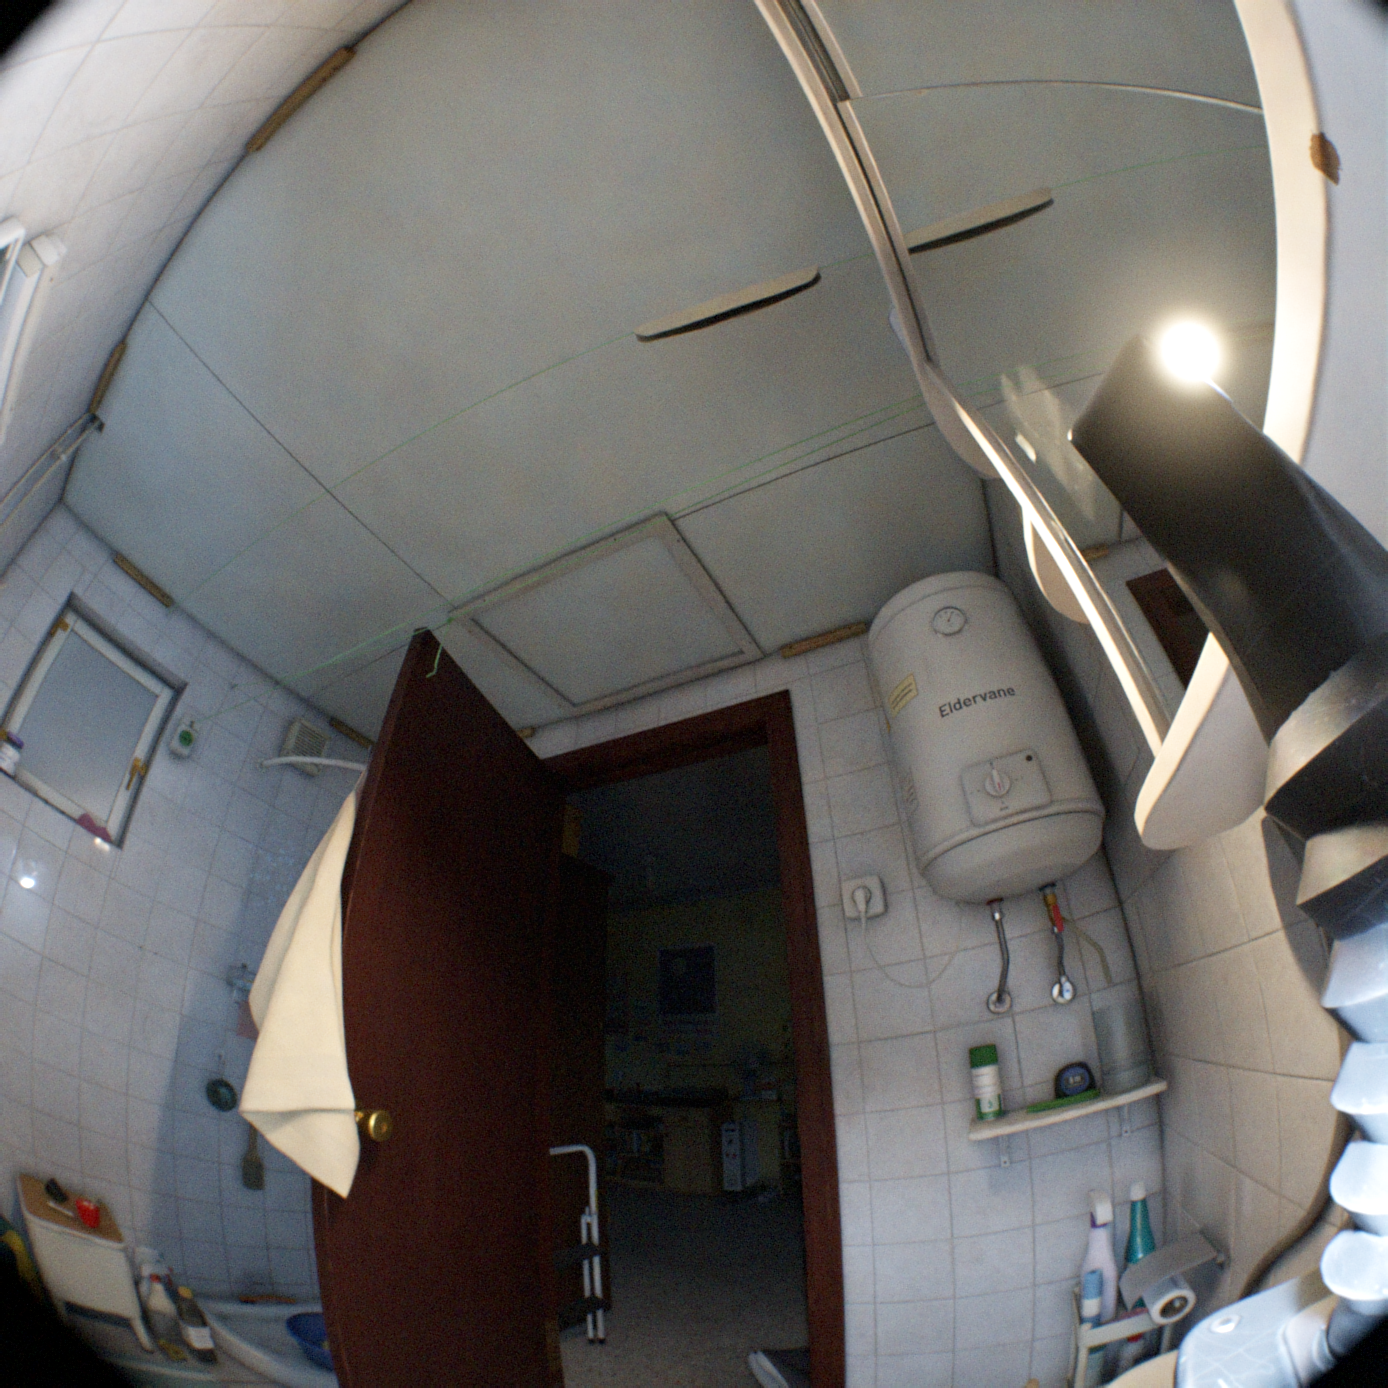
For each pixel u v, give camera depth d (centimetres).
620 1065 409.8
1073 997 80.3
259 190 53.0
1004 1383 31.3
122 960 79.7
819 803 128.9
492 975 111.3
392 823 92.1
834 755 134.3
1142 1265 29.1
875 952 103.8
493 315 82.9
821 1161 80.4
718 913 461.5
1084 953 84.4
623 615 145.5
